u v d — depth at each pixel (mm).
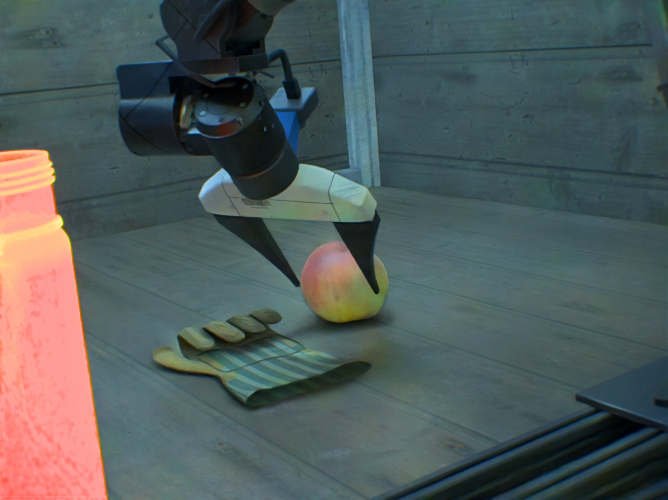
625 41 1203
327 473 603
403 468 601
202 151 722
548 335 829
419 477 544
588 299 923
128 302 1053
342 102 1667
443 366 775
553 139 1335
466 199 1498
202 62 689
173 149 722
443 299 964
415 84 1560
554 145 1335
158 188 1489
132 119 719
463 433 645
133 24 1426
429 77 1528
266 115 702
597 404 616
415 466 603
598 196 1288
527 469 570
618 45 1213
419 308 940
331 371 782
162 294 1075
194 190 1525
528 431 592
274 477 604
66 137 1392
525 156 1386
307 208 772
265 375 764
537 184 1377
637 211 1239
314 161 1651
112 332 945
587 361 759
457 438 638
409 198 1549
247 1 669
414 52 1546
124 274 1187
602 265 1042
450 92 1493
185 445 663
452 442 633
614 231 1198
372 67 1645
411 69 1561
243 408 721
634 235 1168
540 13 1309
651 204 1219
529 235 1215
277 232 1365
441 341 837
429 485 540
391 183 1667
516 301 936
